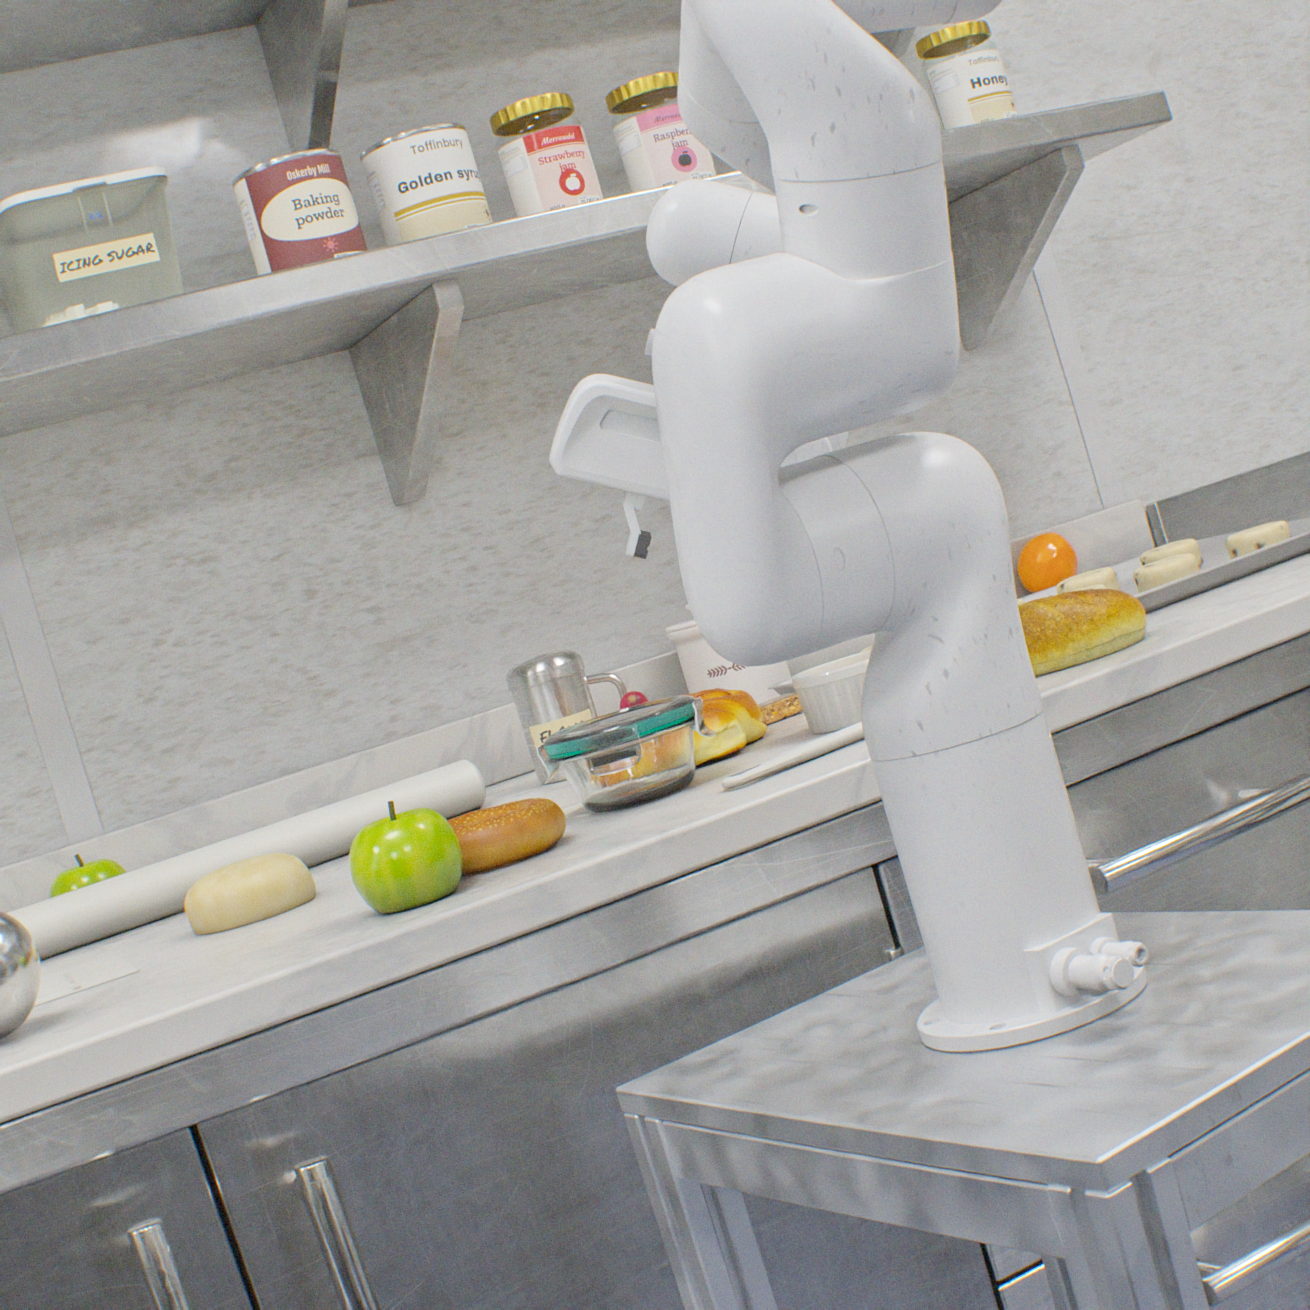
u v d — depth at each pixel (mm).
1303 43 2516
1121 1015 1005
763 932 1338
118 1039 1132
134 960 1415
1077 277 2326
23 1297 1123
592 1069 1281
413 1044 1235
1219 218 2425
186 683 1867
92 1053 1125
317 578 1928
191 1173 1171
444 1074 1241
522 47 2063
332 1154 1207
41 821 1801
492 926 1230
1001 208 2115
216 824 1839
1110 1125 850
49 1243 1133
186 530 1879
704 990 1317
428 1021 1214
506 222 1714
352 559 1943
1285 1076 875
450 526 1987
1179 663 1460
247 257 1925
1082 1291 845
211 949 1357
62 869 1778
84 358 1558
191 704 1867
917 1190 935
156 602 1862
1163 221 2388
